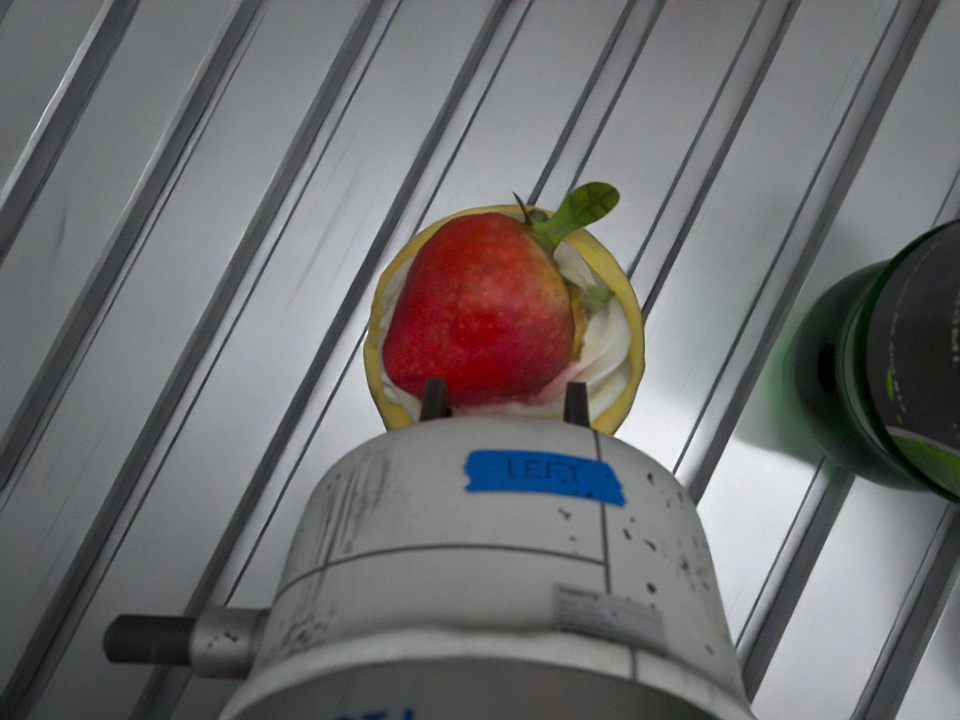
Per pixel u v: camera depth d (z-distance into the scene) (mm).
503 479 115
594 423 186
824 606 217
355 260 230
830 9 230
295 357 228
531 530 108
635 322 189
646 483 123
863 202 225
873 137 227
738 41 231
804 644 216
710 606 111
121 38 239
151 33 237
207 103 247
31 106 237
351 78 246
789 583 224
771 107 229
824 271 224
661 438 222
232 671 117
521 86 232
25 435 237
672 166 228
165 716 233
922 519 218
